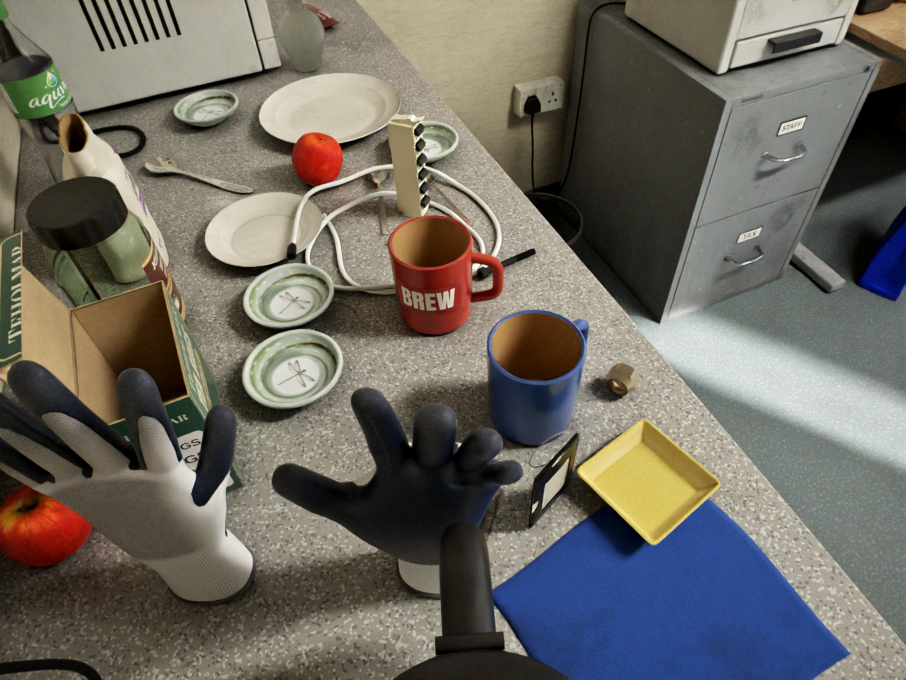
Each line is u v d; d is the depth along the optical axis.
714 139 1.415
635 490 0.526
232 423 0.378
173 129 0.942
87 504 0.375
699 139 1.460
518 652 0.451
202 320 0.678
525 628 0.461
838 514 1.471
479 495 0.376
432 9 1.603
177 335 0.490
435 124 0.887
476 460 0.320
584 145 1.942
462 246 0.636
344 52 1.095
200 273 0.727
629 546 0.500
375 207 0.799
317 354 0.628
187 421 0.460
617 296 1.963
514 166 2.075
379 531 0.396
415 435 0.314
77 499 0.372
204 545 0.418
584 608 0.469
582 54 1.788
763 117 1.428
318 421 0.588
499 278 0.626
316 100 0.977
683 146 1.520
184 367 0.466
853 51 1.485
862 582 1.365
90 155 0.613
